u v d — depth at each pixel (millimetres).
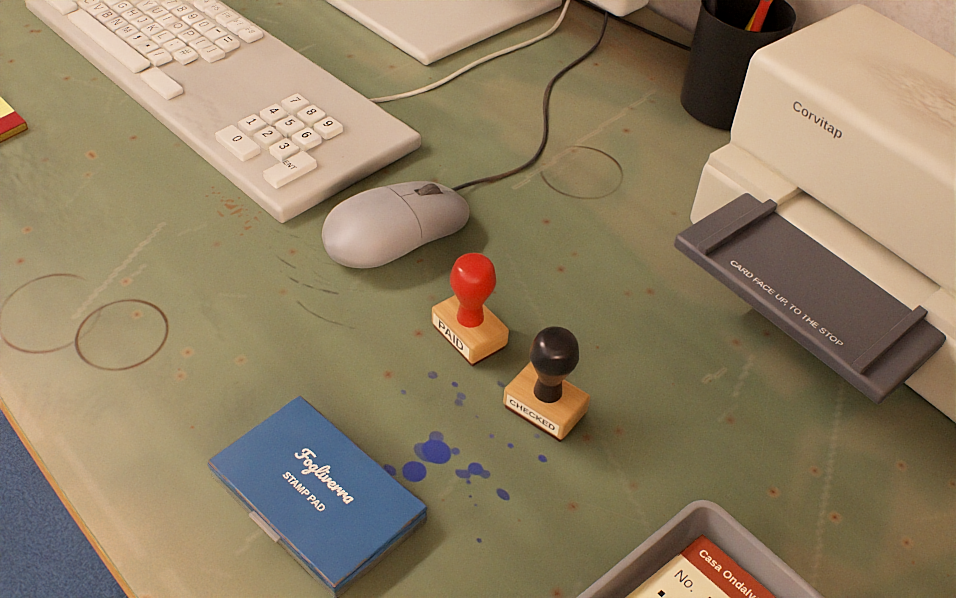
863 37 652
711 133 812
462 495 557
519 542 538
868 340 573
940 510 562
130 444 568
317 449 554
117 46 825
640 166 775
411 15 896
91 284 656
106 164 746
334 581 497
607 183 758
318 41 880
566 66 864
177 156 756
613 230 721
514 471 571
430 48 858
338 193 734
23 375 598
